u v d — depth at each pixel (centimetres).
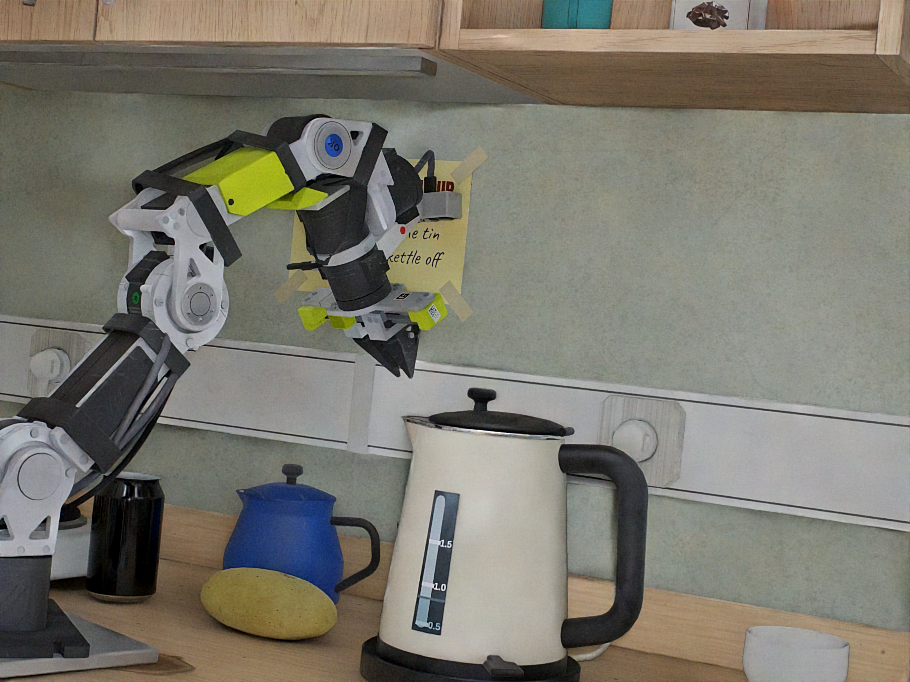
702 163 148.8
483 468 121.6
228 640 134.9
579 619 124.8
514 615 121.0
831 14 141.8
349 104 166.4
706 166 148.6
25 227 186.0
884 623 140.0
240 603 135.6
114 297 179.8
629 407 145.2
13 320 181.6
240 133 139.8
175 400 170.6
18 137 186.9
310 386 162.9
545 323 155.6
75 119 183.1
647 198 151.2
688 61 124.1
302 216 143.7
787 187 145.1
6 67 157.9
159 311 129.4
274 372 165.0
